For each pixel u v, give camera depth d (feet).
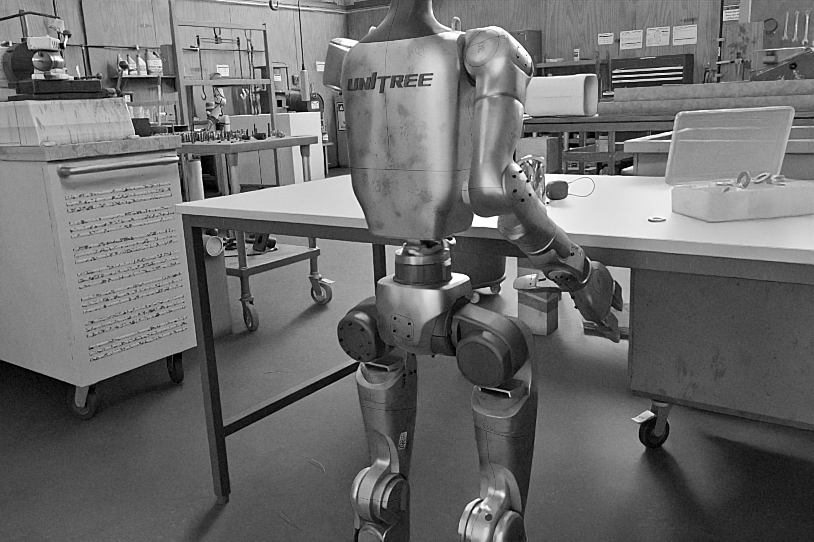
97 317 8.079
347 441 7.570
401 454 4.274
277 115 27.296
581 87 10.115
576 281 3.476
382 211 3.599
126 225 8.254
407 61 3.306
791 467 6.640
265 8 33.837
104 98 8.031
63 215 7.648
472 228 4.305
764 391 6.255
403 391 4.172
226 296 11.209
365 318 3.941
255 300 13.218
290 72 35.513
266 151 27.905
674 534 5.735
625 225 4.072
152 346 8.696
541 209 3.170
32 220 7.870
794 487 6.313
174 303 8.883
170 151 8.629
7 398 9.175
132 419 8.368
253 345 10.744
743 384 6.345
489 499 3.879
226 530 6.084
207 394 6.254
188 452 7.498
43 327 8.241
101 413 8.577
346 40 3.727
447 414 8.096
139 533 6.102
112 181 8.063
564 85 10.261
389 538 4.263
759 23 21.247
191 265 6.000
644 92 9.845
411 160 3.417
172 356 9.174
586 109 10.707
